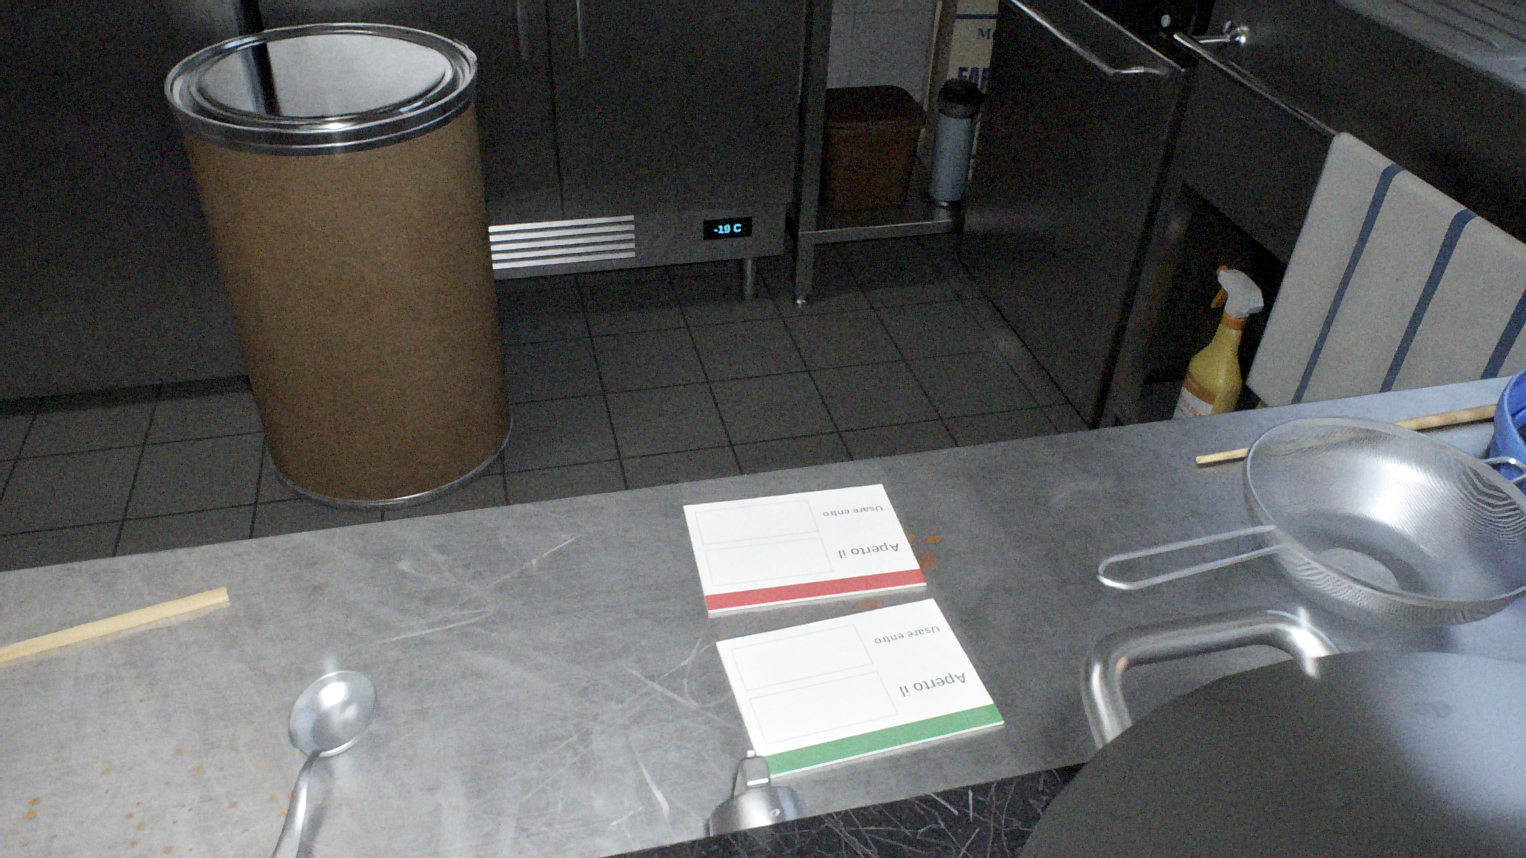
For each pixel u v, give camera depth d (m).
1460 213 1.062
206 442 2.011
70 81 1.734
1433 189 1.095
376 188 1.570
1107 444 0.609
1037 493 0.575
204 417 2.067
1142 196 1.718
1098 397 1.925
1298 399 1.296
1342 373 1.225
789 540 0.538
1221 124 1.499
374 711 0.441
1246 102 1.446
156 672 0.466
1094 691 0.246
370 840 0.409
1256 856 0.185
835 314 2.422
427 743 0.443
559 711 0.458
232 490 1.912
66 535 1.814
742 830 0.345
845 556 0.531
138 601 0.497
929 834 0.345
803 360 2.280
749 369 2.248
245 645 0.479
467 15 1.891
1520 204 1.083
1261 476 0.552
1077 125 1.877
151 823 0.412
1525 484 0.562
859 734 0.451
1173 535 0.554
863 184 2.372
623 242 2.264
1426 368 1.112
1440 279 1.089
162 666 0.469
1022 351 2.333
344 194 1.556
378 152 1.545
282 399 1.781
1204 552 0.545
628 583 0.515
